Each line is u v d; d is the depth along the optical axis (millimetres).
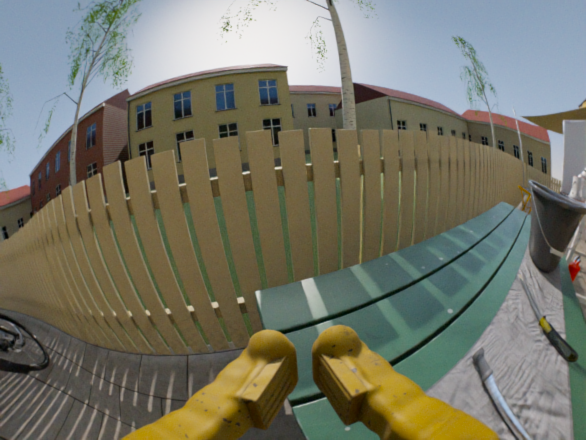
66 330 618
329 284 464
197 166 742
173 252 802
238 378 59
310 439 139
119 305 778
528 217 504
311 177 898
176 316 882
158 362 894
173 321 907
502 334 152
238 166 785
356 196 959
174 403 624
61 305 601
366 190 965
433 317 301
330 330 77
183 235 796
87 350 673
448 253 487
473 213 1357
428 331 275
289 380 71
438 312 308
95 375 475
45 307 465
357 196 960
